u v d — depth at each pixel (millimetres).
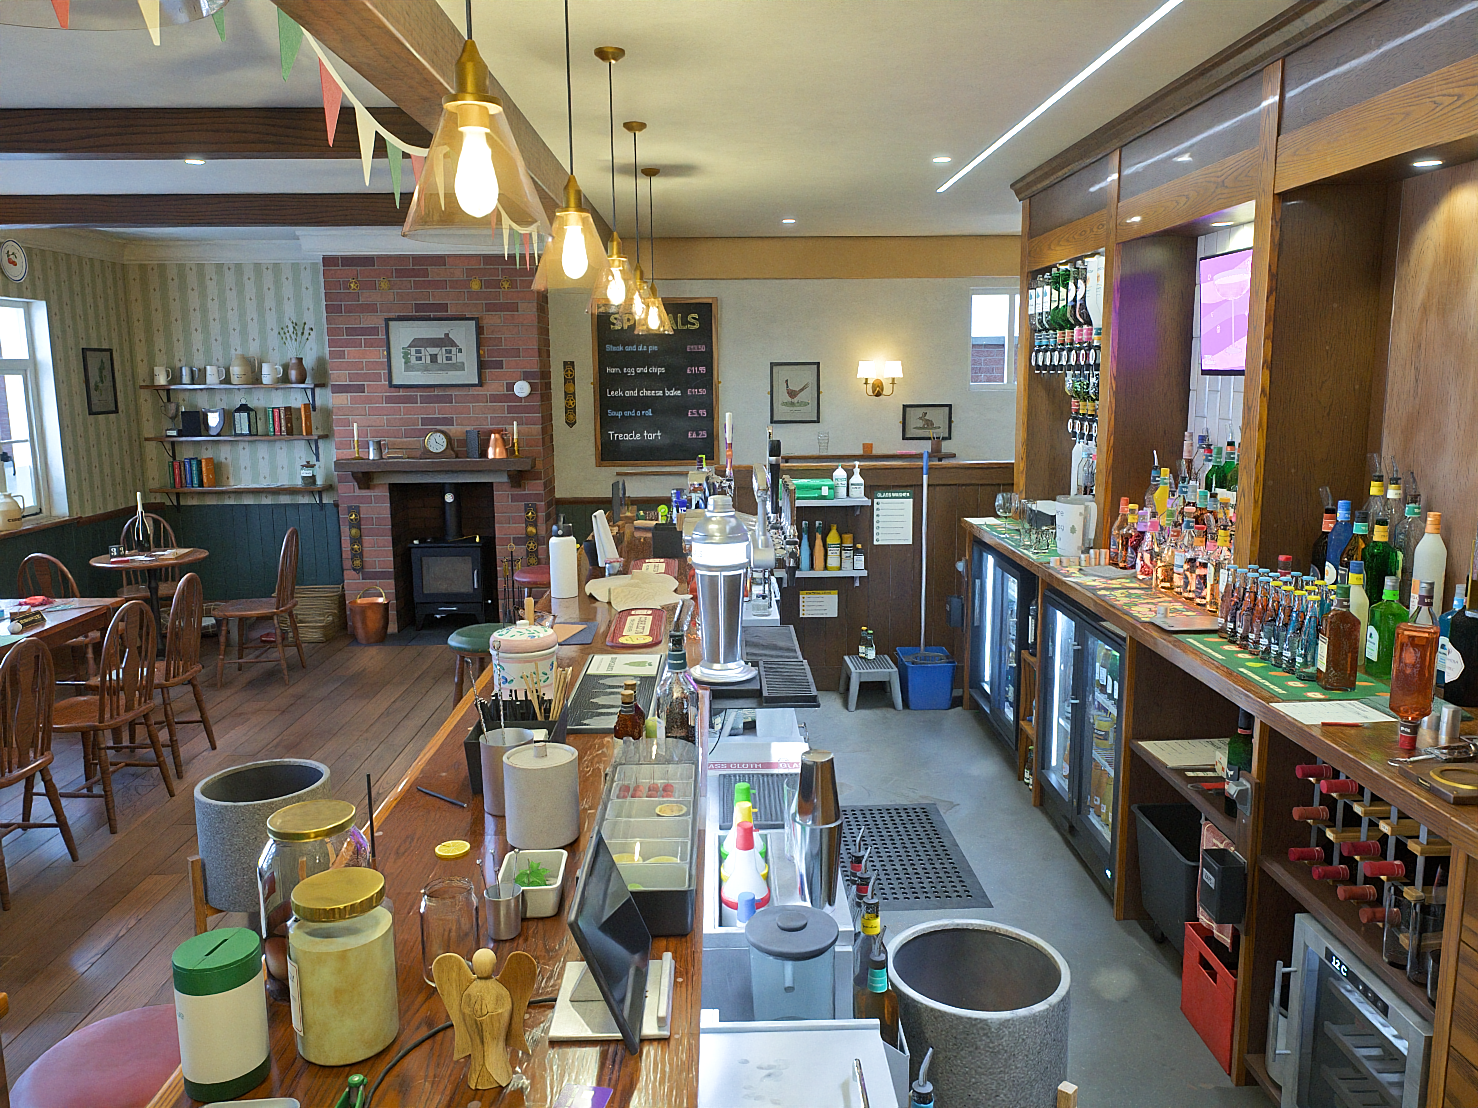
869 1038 1525
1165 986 3195
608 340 7806
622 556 4533
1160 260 4221
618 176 5184
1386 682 2696
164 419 7823
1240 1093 2723
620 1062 1220
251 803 3304
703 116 3970
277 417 7670
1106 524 4377
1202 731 3482
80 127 3762
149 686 4575
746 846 1984
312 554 8003
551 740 1995
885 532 6027
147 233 7119
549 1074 1200
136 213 5575
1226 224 3838
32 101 3664
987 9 2811
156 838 4278
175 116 3764
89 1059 1672
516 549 7532
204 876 3395
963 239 7628
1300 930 2406
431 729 5553
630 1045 1209
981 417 7968
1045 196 5115
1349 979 2218
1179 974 3258
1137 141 3990
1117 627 3672
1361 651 2846
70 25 2871
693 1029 1279
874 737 5372
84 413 7156
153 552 6549
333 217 5602
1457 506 2747
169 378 7655
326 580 8036
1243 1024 2721
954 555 6058
